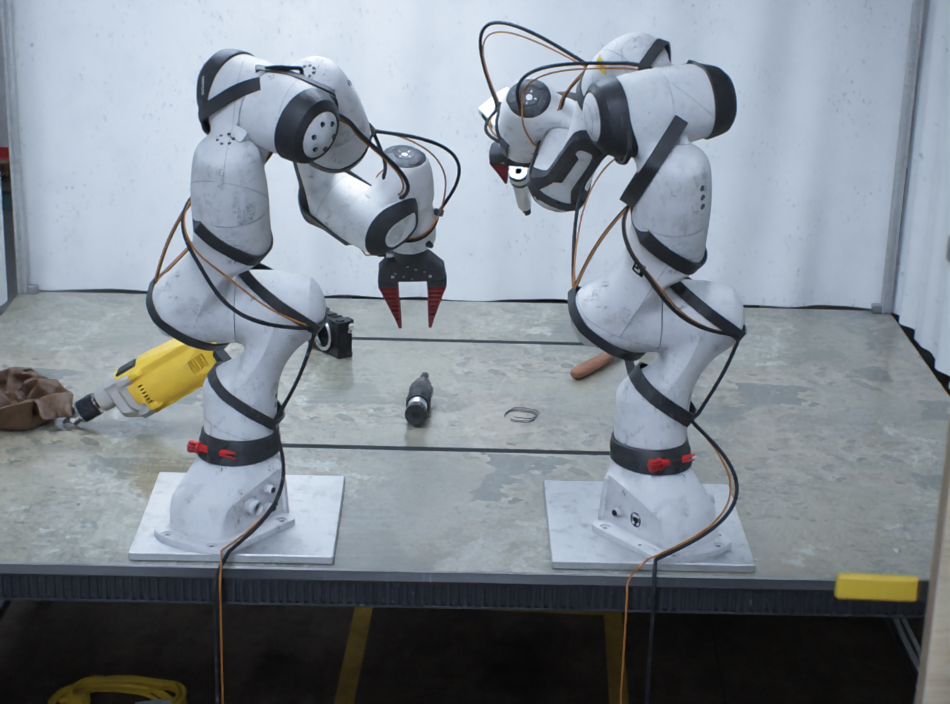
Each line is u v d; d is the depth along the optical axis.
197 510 2.729
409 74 3.781
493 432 3.233
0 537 2.780
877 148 3.856
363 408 3.326
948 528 1.117
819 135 3.836
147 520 2.818
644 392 2.743
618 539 2.782
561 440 3.206
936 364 3.606
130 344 3.620
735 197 3.873
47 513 2.866
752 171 3.859
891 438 3.256
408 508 2.919
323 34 3.752
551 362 3.585
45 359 3.525
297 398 3.365
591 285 2.722
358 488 2.988
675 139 2.540
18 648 3.937
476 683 3.848
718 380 2.740
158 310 2.699
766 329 3.811
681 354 2.721
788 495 3.007
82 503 2.904
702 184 2.545
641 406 2.749
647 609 2.708
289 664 3.902
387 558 2.747
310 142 2.511
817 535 2.864
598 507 2.909
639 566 2.698
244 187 2.539
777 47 3.777
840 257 3.941
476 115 3.815
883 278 3.922
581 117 2.756
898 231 3.871
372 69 3.794
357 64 3.791
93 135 3.830
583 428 3.262
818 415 3.353
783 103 3.823
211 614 4.105
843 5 3.747
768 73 3.791
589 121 2.559
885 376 3.560
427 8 3.741
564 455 3.143
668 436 2.765
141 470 3.034
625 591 2.696
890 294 3.918
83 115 3.812
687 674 3.907
